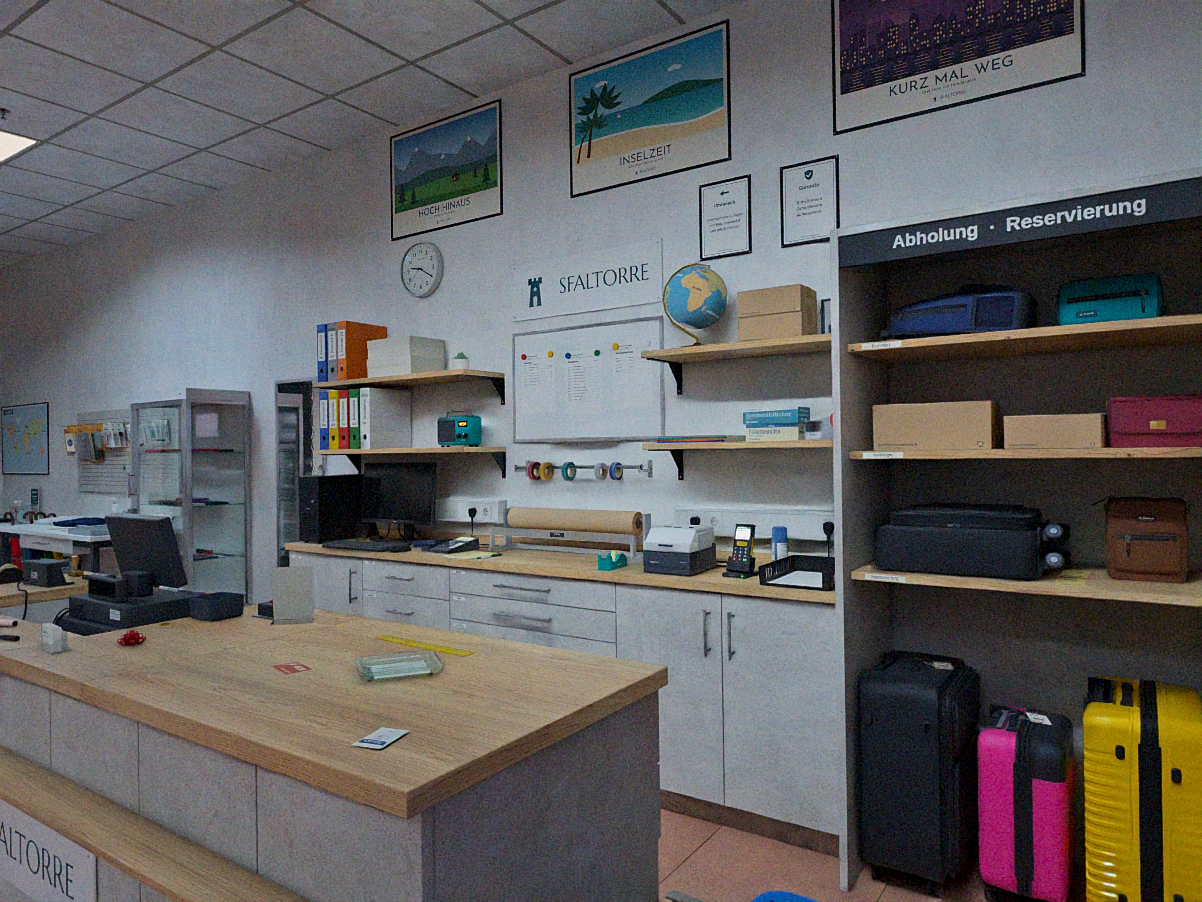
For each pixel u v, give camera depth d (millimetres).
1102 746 2104
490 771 1202
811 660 2623
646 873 1593
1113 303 2247
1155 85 2454
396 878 1129
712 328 3316
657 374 3452
